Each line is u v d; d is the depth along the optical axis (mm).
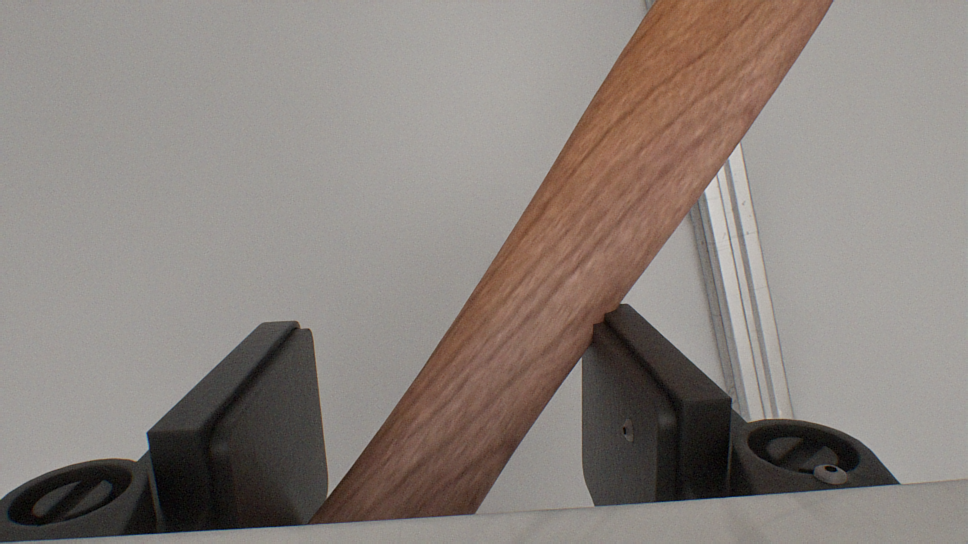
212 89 255
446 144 259
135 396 269
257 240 262
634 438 70
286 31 253
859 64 257
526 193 261
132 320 266
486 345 86
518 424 85
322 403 271
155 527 54
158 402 270
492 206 262
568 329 88
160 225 261
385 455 82
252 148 258
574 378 271
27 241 261
